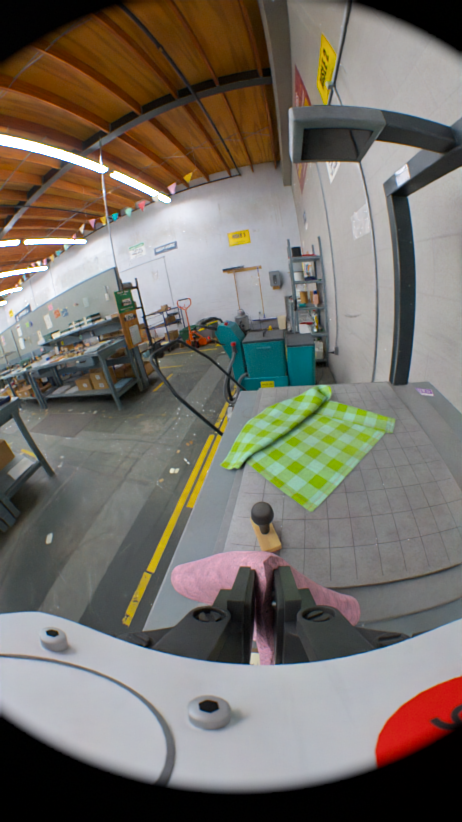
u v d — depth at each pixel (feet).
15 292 24.018
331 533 0.904
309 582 0.329
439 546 0.630
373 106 1.142
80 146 5.709
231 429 2.116
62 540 3.677
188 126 7.452
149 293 20.893
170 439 7.134
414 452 1.201
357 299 4.833
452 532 0.653
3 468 5.017
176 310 21.254
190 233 17.463
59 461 6.576
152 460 6.269
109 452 6.849
